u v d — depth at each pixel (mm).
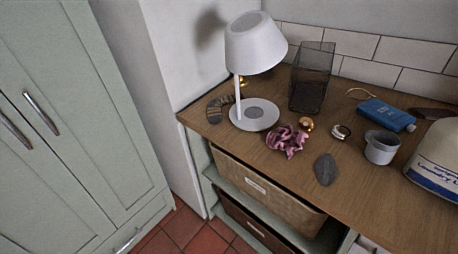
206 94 1035
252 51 611
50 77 731
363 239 628
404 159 665
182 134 1011
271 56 624
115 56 1005
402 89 896
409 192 590
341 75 1016
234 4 961
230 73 1116
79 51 762
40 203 854
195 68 922
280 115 853
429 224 531
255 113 847
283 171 659
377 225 534
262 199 960
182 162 1174
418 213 550
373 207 565
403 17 793
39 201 849
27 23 650
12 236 829
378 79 930
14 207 797
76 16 717
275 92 973
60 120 789
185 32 821
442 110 761
